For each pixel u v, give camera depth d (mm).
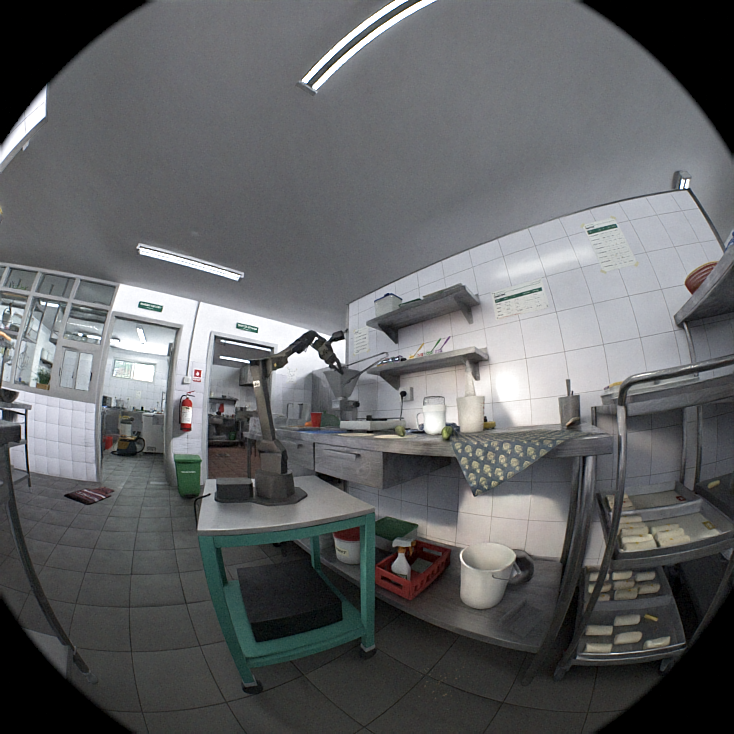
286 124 857
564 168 900
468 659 420
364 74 593
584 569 566
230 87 540
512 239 1094
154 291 2335
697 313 315
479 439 606
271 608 494
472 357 1114
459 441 588
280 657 358
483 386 1169
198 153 889
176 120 604
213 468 3473
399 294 1672
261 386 686
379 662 470
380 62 522
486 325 1191
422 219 1675
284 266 2286
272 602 524
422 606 612
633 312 627
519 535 876
